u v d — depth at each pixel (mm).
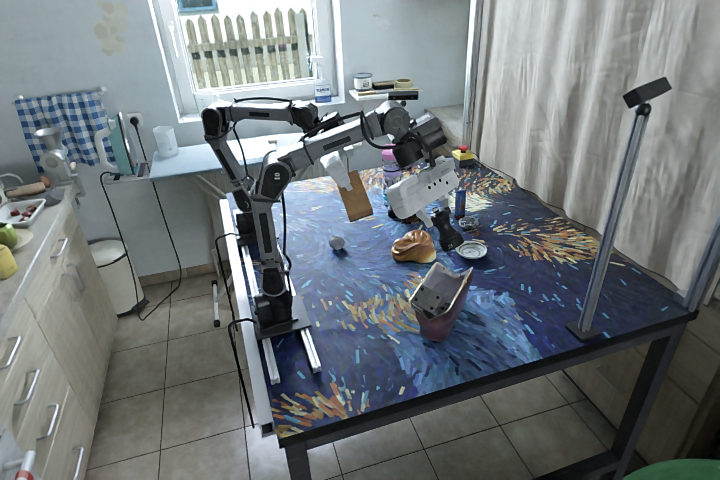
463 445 1872
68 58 2194
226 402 2099
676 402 1499
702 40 1105
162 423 2020
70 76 2231
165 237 2765
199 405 2091
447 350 1141
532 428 1926
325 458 1848
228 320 2572
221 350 2378
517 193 1843
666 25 1182
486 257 1474
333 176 1374
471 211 1733
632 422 1467
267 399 1040
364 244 1567
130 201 2602
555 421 1950
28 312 1532
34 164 2371
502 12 1781
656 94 854
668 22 1175
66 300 1851
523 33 1702
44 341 1603
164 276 2882
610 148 1440
